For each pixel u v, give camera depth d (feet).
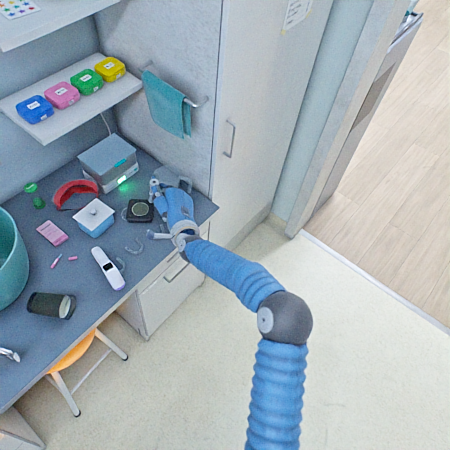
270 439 2.384
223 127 4.046
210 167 4.504
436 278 7.471
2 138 4.188
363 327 6.821
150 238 3.564
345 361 6.474
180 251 3.599
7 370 3.660
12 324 3.890
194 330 6.565
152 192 4.384
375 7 4.210
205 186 4.827
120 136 5.425
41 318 3.938
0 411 3.506
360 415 6.050
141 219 4.606
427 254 7.757
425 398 6.267
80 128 4.925
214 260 3.133
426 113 10.134
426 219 8.239
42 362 3.713
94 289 4.141
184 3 3.279
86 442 5.606
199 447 5.656
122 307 6.026
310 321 2.469
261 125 4.809
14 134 4.267
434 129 9.814
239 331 6.611
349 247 7.719
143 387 6.031
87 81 4.041
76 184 4.612
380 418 6.052
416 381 6.396
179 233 3.765
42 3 3.255
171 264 5.115
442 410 6.193
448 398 6.298
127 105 4.887
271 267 7.341
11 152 4.365
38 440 5.382
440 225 8.175
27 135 4.396
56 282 4.158
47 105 3.799
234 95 3.848
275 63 4.158
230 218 5.936
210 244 3.382
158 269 4.854
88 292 4.118
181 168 4.950
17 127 4.247
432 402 6.244
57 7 3.243
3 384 3.595
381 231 7.990
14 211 4.617
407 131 9.721
